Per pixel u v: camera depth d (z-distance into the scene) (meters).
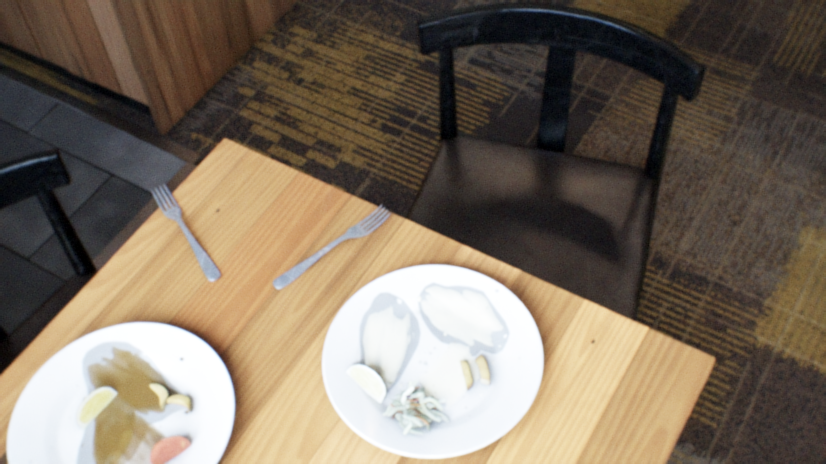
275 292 1.389
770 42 2.695
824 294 2.208
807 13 2.756
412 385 1.269
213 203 1.491
